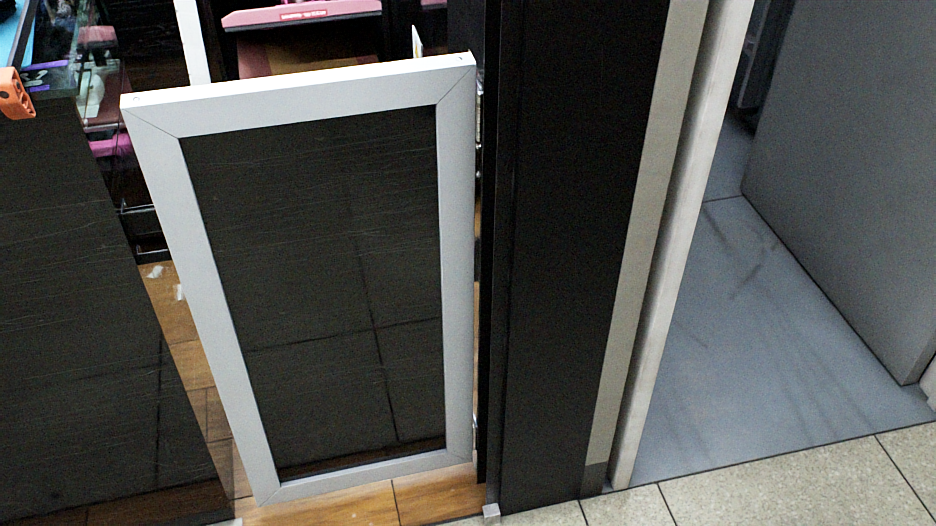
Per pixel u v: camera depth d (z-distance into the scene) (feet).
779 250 7.225
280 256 3.922
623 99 3.288
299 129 3.468
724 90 3.382
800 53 6.546
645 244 3.914
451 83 3.453
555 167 3.448
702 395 6.108
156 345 4.150
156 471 4.847
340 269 4.073
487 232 3.986
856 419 5.962
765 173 7.329
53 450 4.504
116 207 3.572
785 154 6.988
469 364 4.787
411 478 5.608
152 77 6.966
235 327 4.173
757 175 7.458
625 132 3.409
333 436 5.003
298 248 3.915
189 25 6.677
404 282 4.243
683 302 6.779
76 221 3.537
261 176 3.584
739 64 8.548
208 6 6.731
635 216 3.766
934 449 5.788
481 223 3.937
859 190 6.177
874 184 6.009
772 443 5.814
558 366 4.418
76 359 4.085
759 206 7.522
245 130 3.410
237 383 4.416
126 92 4.201
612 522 5.382
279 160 3.550
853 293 6.470
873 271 6.197
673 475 5.629
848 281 6.501
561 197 3.574
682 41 3.165
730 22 3.159
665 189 3.693
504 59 3.080
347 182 3.717
